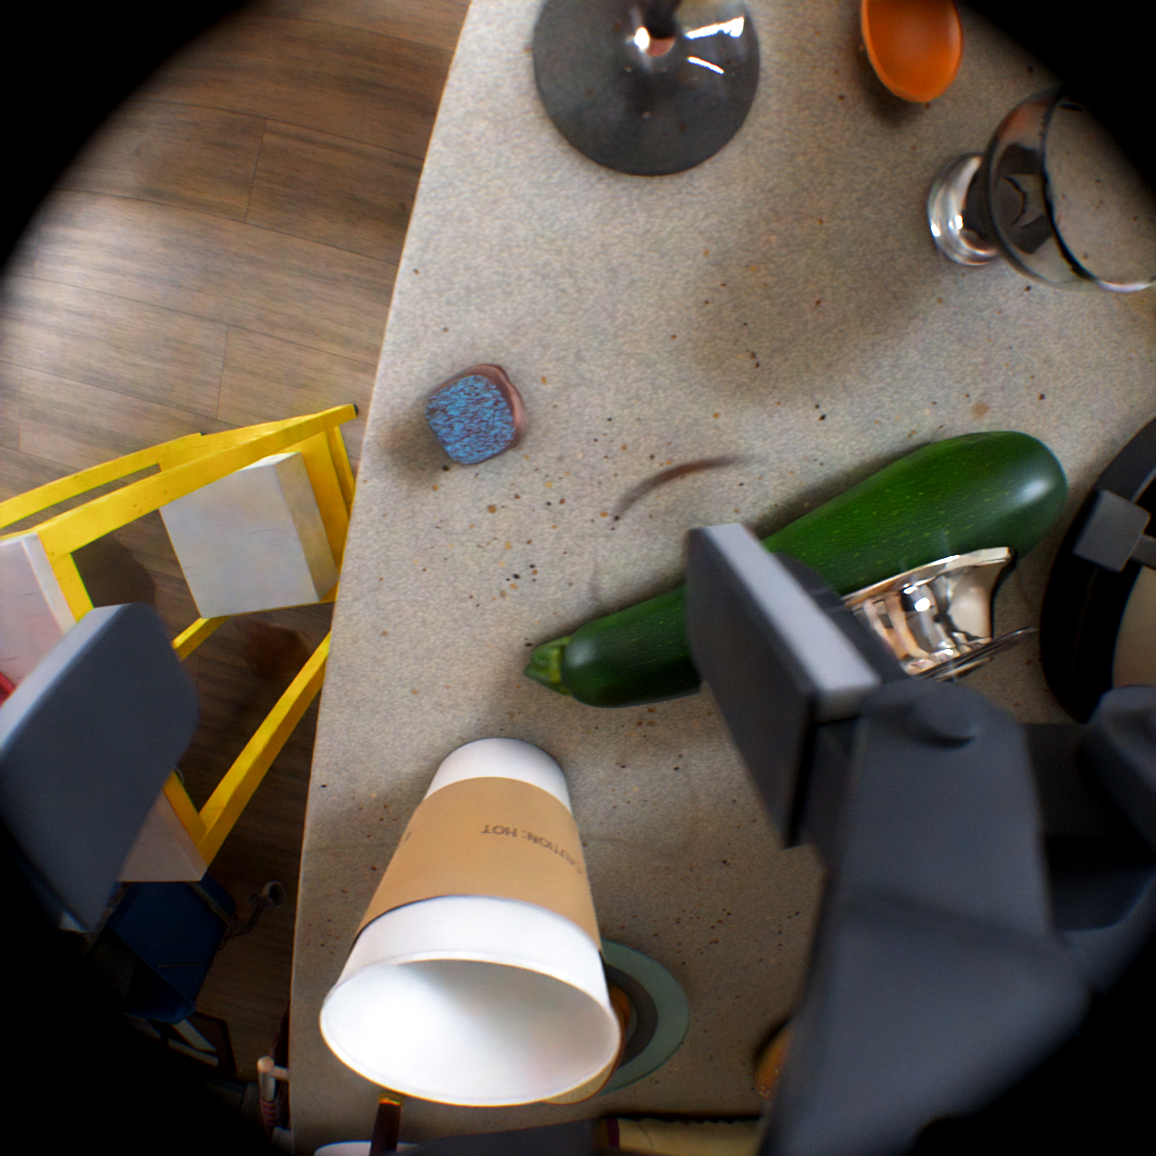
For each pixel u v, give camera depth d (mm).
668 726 253
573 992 197
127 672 68
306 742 1333
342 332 1012
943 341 198
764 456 211
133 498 477
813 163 175
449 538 215
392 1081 171
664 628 196
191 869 476
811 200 179
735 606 65
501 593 225
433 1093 174
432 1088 175
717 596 71
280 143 886
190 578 903
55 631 383
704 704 250
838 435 209
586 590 226
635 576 225
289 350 1016
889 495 183
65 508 1088
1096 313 196
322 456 945
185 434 1056
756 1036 356
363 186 925
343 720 242
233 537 883
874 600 147
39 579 368
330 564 993
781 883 297
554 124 167
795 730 53
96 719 61
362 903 285
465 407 181
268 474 851
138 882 1131
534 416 200
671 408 202
